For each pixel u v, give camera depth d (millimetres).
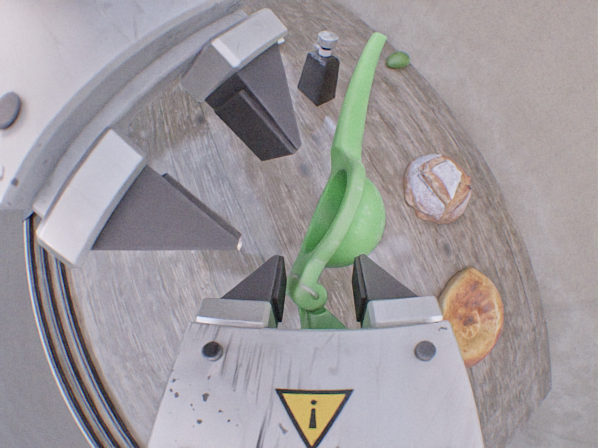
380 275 96
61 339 319
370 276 96
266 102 62
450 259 469
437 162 454
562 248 433
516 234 511
